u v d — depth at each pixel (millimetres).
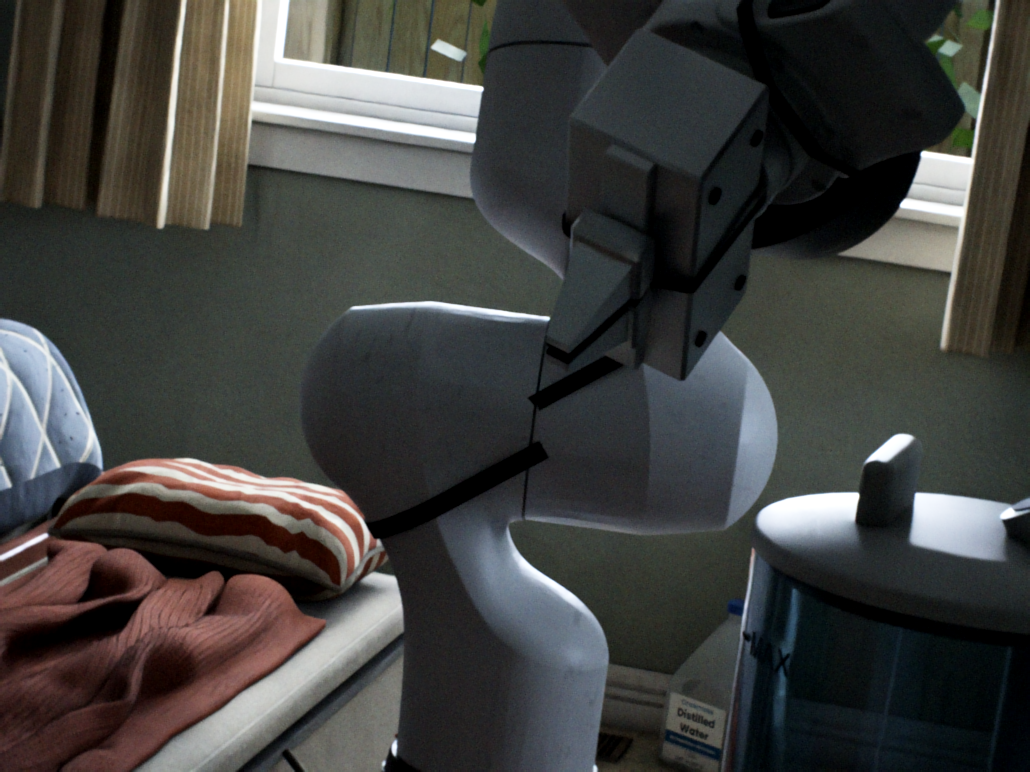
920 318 4241
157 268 4521
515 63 1531
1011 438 4235
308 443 1535
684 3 1010
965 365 4235
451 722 1528
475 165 1546
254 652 2935
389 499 1513
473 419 1492
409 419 1495
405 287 4427
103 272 4544
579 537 4421
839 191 1134
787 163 1009
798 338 4290
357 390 1501
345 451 1511
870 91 972
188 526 3184
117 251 4533
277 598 3061
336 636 3096
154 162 4277
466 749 1526
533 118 1517
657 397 1491
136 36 4280
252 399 4516
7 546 3432
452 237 4396
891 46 957
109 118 4301
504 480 1496
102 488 3237
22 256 4574
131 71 4289
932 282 4228
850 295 4261
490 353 1502
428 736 1538
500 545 1532
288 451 4515
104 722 2556
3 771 2408
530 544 4442
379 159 4390
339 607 3200
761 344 4305
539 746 1528
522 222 1528
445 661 1525
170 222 4345
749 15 981
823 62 974
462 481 1501
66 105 4379
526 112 1520
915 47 962
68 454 3581
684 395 1494
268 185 4455
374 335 1512
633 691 4425
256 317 4493
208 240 4493
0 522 3420
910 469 1165
